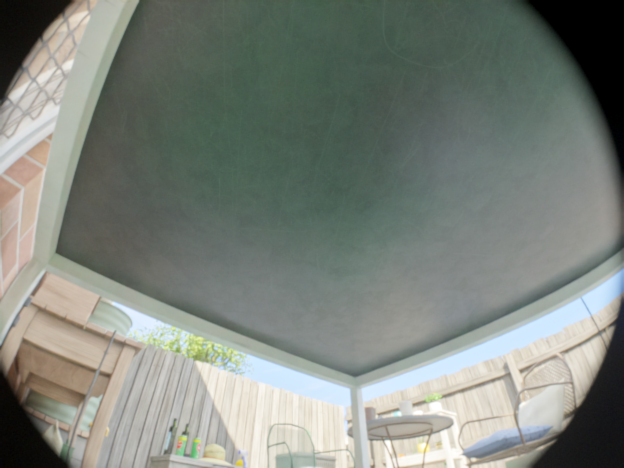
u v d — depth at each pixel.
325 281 0.720
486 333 0.851
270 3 0.333
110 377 1.036
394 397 3.694
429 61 0.375
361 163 0.490
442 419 1.497
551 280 0.709
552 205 0.537
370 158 0.483
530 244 0.615
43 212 0.528
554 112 0.407
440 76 0.387
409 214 0.565
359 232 0.601
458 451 2.178
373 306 0.794
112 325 2.199
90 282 0.697
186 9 0.336
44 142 0.649
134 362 2.670
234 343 0.890
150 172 0.509
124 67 0.383
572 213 0.548
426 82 0.395
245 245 0.636
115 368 1.047
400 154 0.476
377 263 0.668
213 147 0.475
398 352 0.997
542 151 0.457
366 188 0.525
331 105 0.424
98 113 0.430
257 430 3.110
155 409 2.553
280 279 0.718
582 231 0.583
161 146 0.473
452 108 0.419
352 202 0.548
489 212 0.556
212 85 0.405
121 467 2.068
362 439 0.998
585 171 0.476
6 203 0.514
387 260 0.660
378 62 0.380
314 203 0.551
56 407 1.601
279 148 0.474
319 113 0.433
